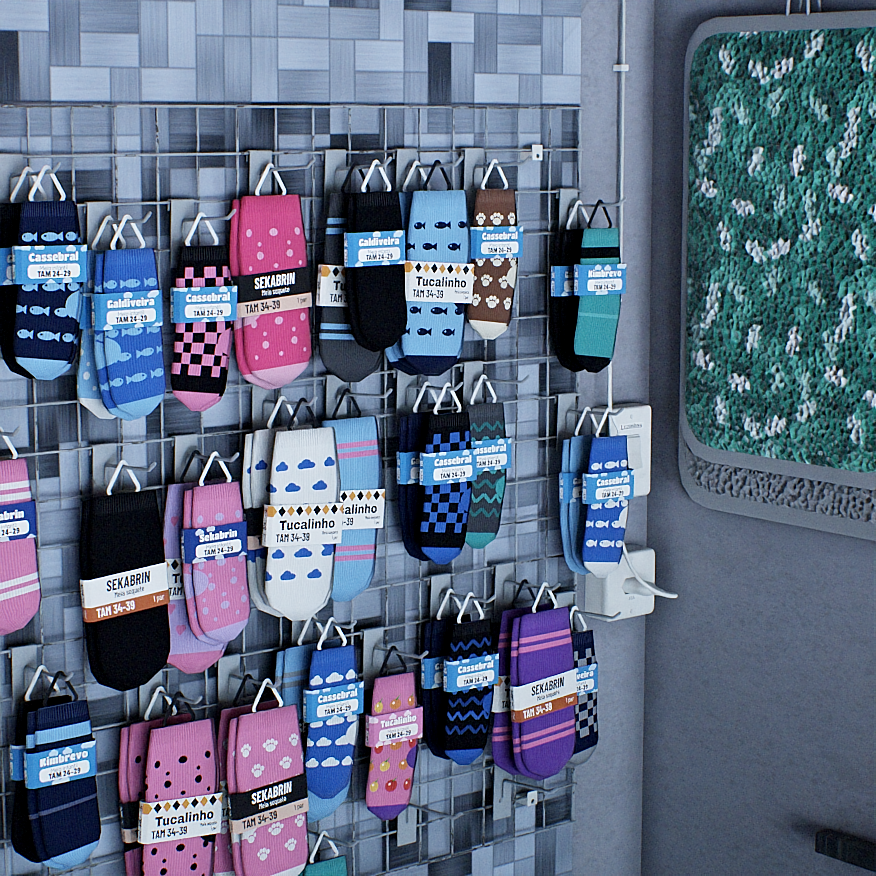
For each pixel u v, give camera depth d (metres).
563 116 2.581
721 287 2.559
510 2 2.507
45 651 2.210
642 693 2.793
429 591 2.533
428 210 2.356
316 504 2.279
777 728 2.615
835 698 2.537
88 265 2.136
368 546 2.405
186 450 2.263
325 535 2.292
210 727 2.252
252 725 2.263
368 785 2.424
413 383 2.449
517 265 2.483
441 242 2.373
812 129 2.425
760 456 2.543
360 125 2.389
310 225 2.361
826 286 2.431
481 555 2.579
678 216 2.665
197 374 2.211
